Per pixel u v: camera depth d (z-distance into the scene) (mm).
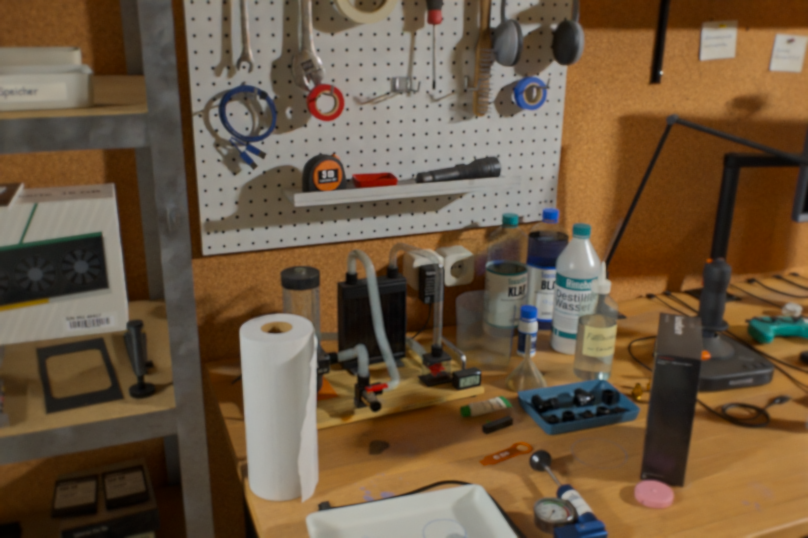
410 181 1461
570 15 1496
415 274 1518
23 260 1162
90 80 902
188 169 1348
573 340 1492
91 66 1243
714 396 1362
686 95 1682
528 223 1637
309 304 1511
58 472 1433
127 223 1339
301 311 1510
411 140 1457
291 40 1321
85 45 1230
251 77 1316
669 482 1114
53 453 985
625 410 1286
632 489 1105
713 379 1358
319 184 1335
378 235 1494
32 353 1166
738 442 1224
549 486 1109
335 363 1304
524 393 1326
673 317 1176
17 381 1084
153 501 1319
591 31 1549
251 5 1280
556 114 1553
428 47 1413
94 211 1174
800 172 1541
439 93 1448
